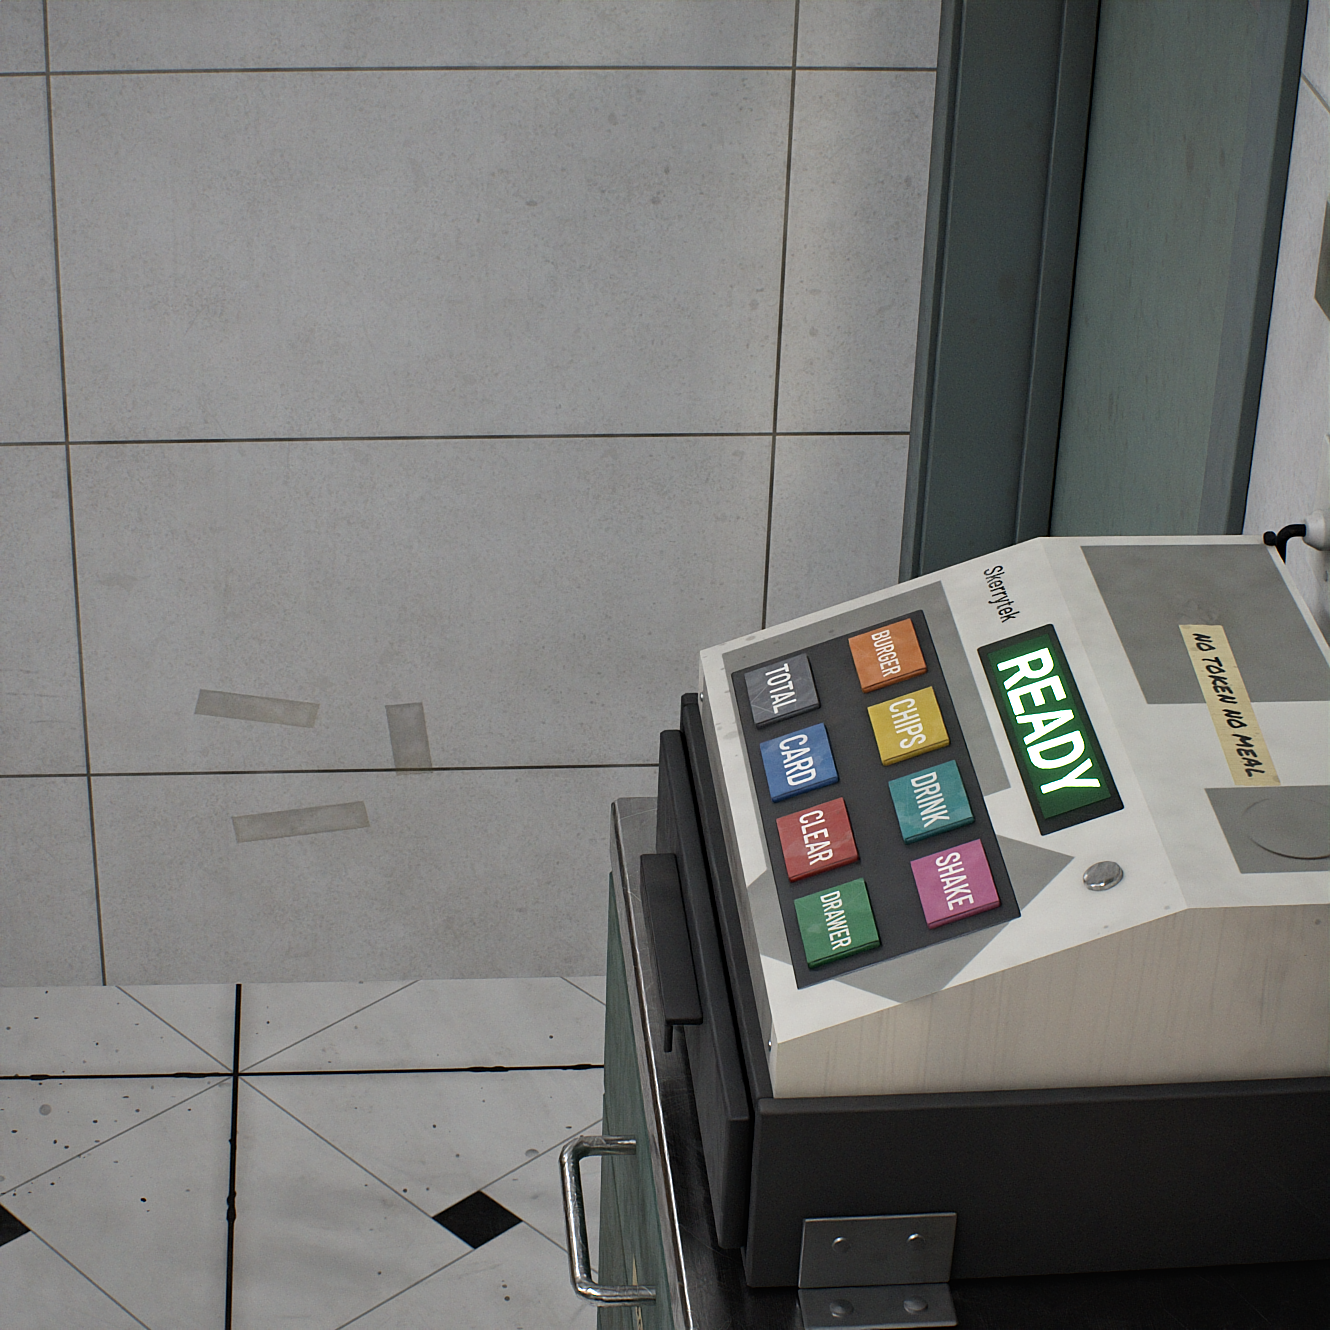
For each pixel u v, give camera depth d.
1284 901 1.362
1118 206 2.616
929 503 2.893
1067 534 2.837
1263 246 1.768
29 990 3.145
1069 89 2.689
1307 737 1.482
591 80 2.730
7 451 2.854
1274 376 1.788
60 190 2.733
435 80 2.716
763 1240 1.414
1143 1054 1.393
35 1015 3.110
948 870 1.427
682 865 1.571
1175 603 1.591
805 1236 1.411
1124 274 2.601
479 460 2.904
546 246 2.804
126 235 2.760
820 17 2.720
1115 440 2.647
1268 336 1.798
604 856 3.135
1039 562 1.627
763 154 2.779
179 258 2.776
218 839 3.083
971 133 2.714
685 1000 1.495
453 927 3.161
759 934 1.441
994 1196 1.414
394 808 3.084
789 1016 1.384
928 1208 1.413
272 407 2.858
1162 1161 1.413
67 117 2.699
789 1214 1.407
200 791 3.054
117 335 2.807
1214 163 2.314
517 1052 3.092
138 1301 2.752
